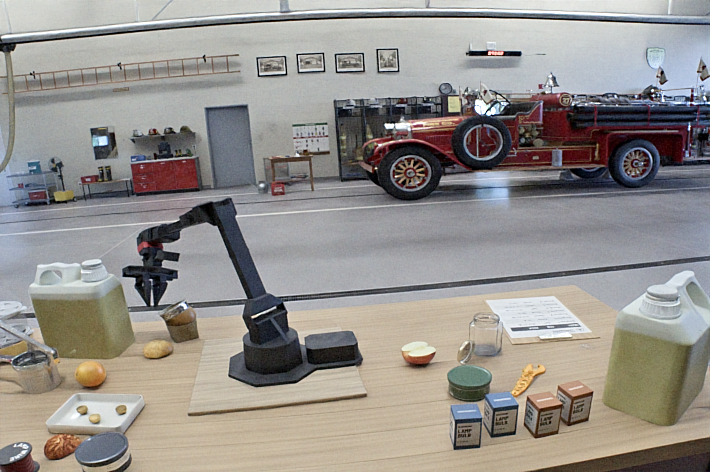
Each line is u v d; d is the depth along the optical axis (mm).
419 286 3932
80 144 10617
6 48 9029
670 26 11299
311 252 5101
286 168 10798
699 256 4200
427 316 1358
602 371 989
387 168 7808
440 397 946
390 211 7162
